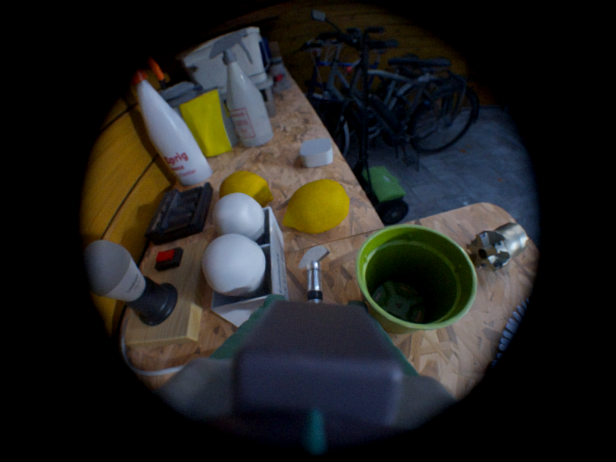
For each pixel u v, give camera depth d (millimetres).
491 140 2007
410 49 1924
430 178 1755
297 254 290
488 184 1580
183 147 418
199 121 495
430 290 200
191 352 220
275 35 1696
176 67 635
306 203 260
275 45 1297
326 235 304
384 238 191
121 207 346
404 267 215
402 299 217
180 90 413
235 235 188
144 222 392
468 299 132
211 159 564
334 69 1448
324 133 538
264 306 152
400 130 1699
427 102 1458
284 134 582
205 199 394
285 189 400
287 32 1693
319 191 262
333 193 263
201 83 571
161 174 481
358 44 1177
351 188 366
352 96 1378
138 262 330
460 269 158
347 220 316
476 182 1621
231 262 169
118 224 324
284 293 230
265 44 1121
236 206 215
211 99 476
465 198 1527
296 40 1757
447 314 144
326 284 252
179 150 417
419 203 1583
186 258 294
